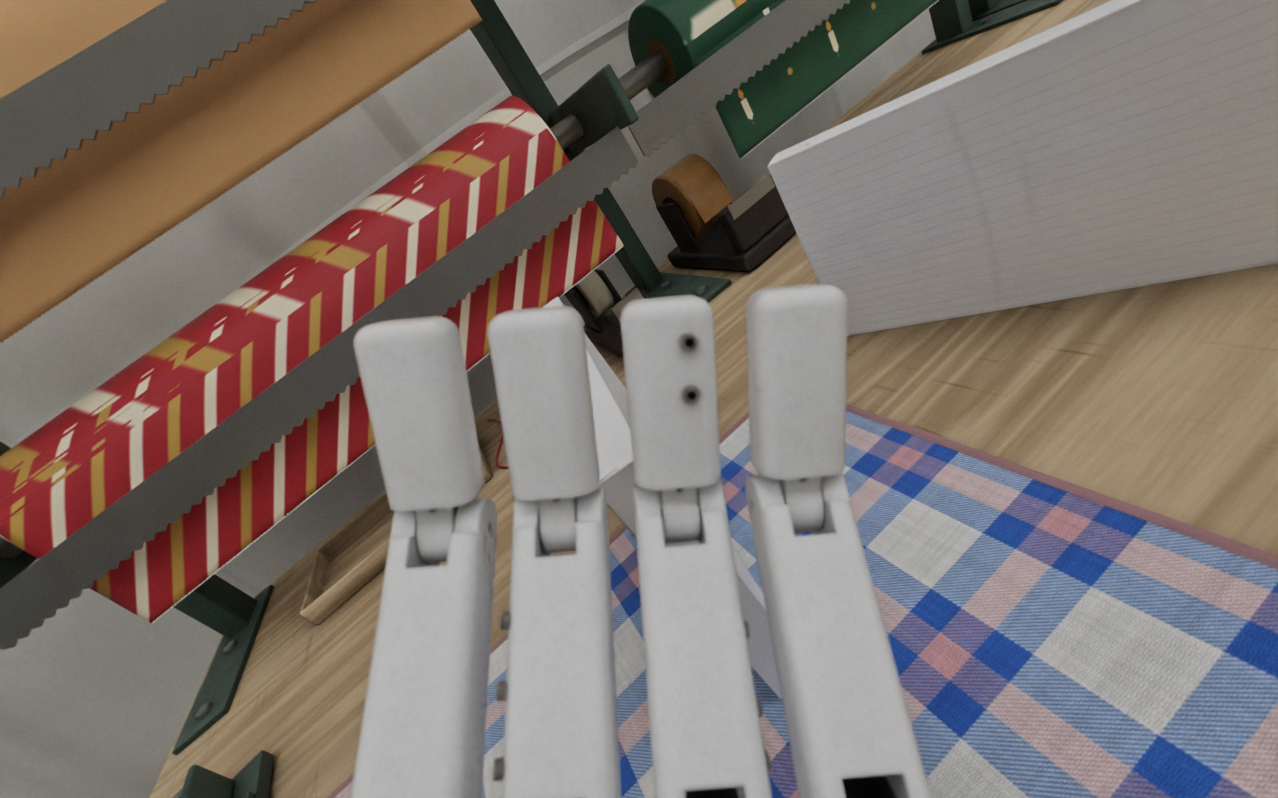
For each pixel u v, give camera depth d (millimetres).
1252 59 186
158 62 306
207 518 400
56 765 664
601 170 429
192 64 312
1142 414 206
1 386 555
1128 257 246
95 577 360
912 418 268
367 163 633
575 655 72
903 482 238
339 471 429
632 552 301
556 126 475
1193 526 167
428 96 639
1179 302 234
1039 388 240
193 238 588
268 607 550
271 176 600
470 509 84
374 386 75
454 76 644
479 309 442
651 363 75
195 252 592
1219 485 175
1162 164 217
